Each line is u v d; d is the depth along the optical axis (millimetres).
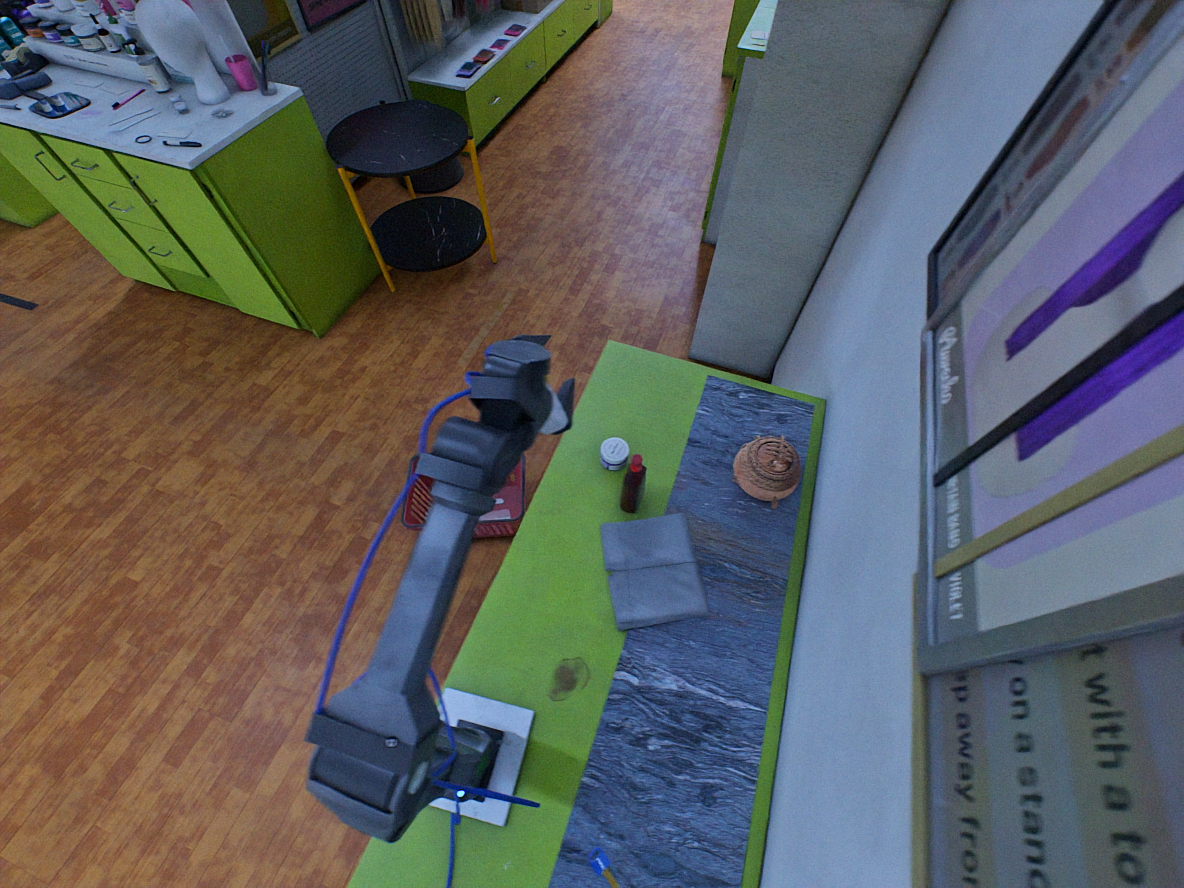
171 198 1868
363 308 2563
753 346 2208
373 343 2433
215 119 1812
